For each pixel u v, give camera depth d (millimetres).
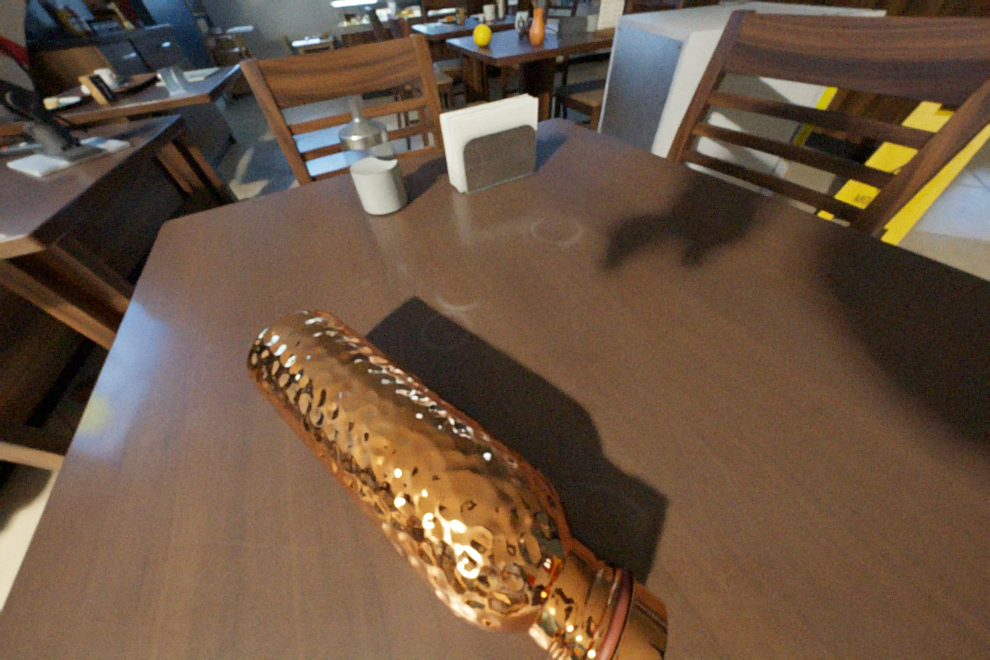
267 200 533
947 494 186
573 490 202
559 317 304
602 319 298
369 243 418
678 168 496
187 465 233
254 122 3750
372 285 358
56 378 1165
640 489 200
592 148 577
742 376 247
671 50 811
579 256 365
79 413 1147
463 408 247
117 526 209
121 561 195
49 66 1757
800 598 161
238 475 225
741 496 193
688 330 281
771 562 172
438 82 2419
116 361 309
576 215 426
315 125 771
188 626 172
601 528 188
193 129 2480
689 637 155
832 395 231
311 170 2575
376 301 340
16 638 174
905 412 219
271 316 336
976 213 1530
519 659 154
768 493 193
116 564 194
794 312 286
